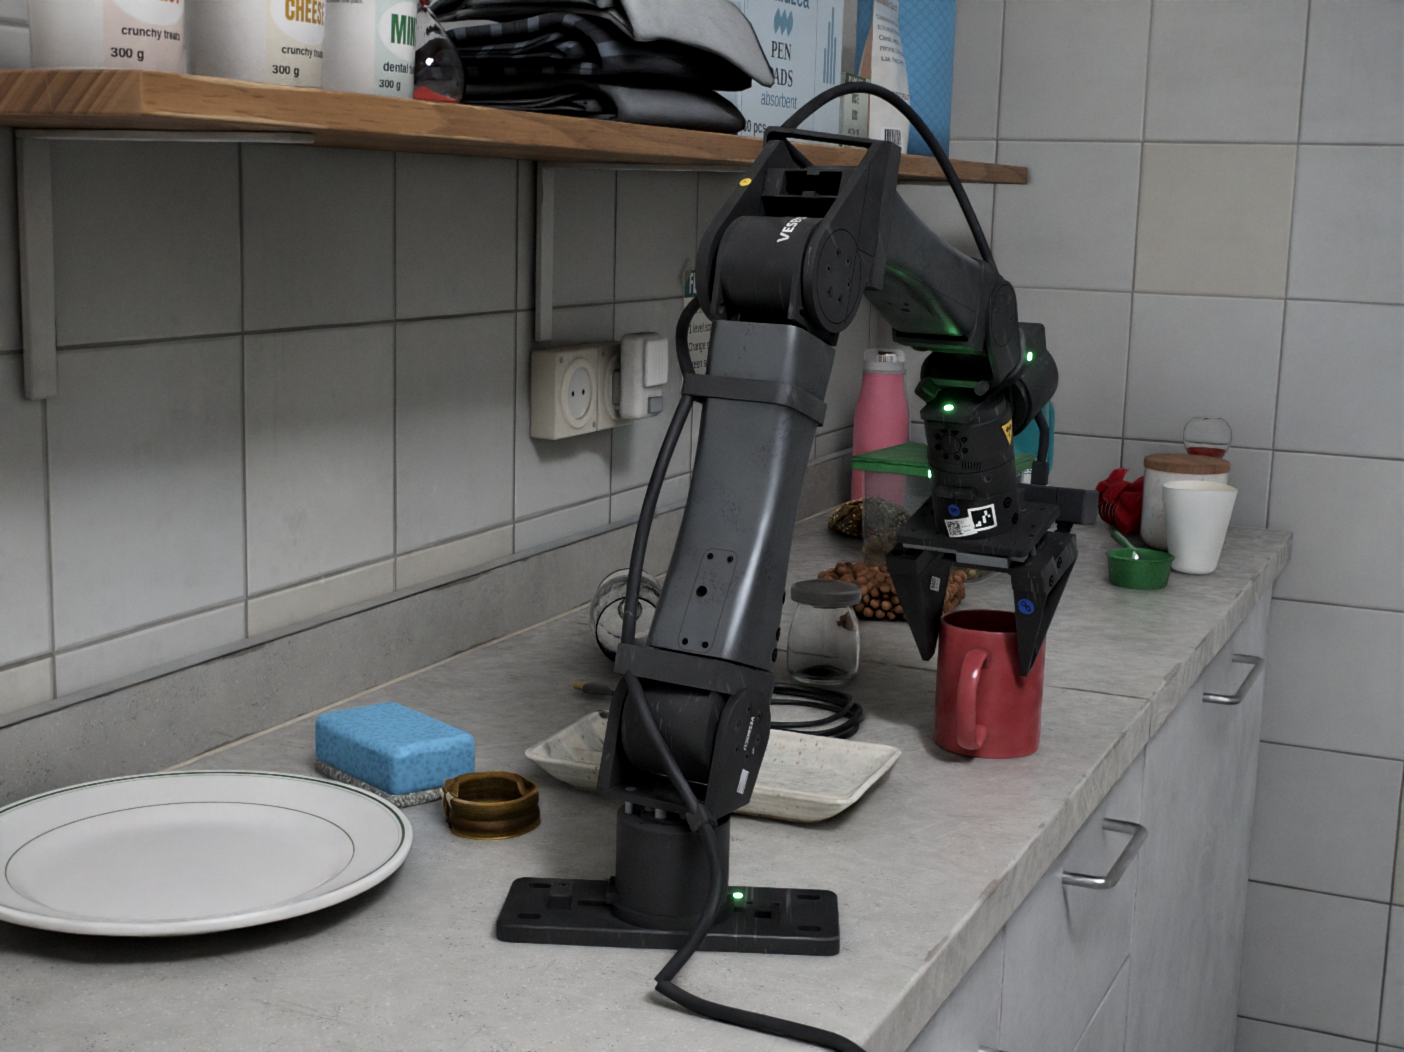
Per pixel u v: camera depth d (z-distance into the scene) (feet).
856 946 3.372
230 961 3.229
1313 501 8.053
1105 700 5.121
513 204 5.573
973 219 4.317
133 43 3.224
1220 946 7.568
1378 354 7.856
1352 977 8.283
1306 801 8.254
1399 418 7.858
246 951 3.273
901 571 4.519
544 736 4.629
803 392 3.422
